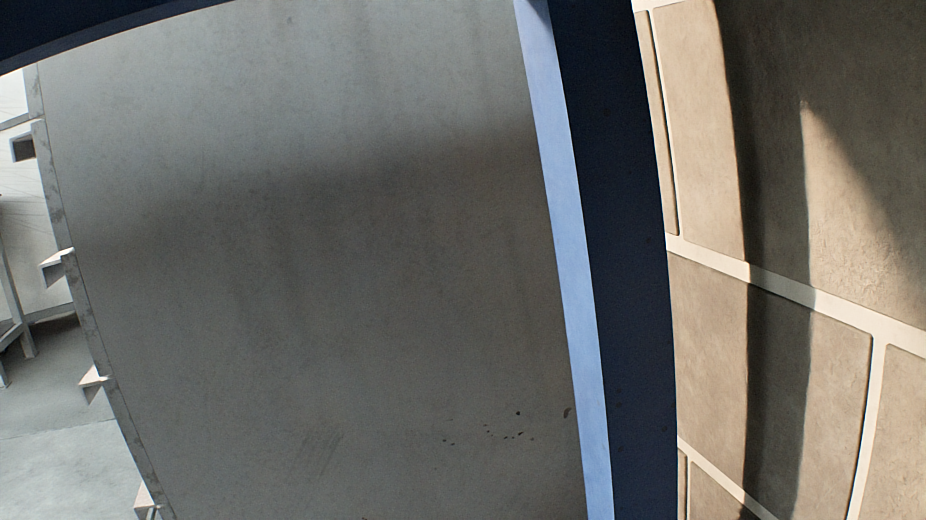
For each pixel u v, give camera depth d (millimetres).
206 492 547
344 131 515
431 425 591
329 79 503
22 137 453
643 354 371
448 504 615
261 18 477
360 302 549
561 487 646
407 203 542
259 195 508
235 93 485
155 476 532
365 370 563
